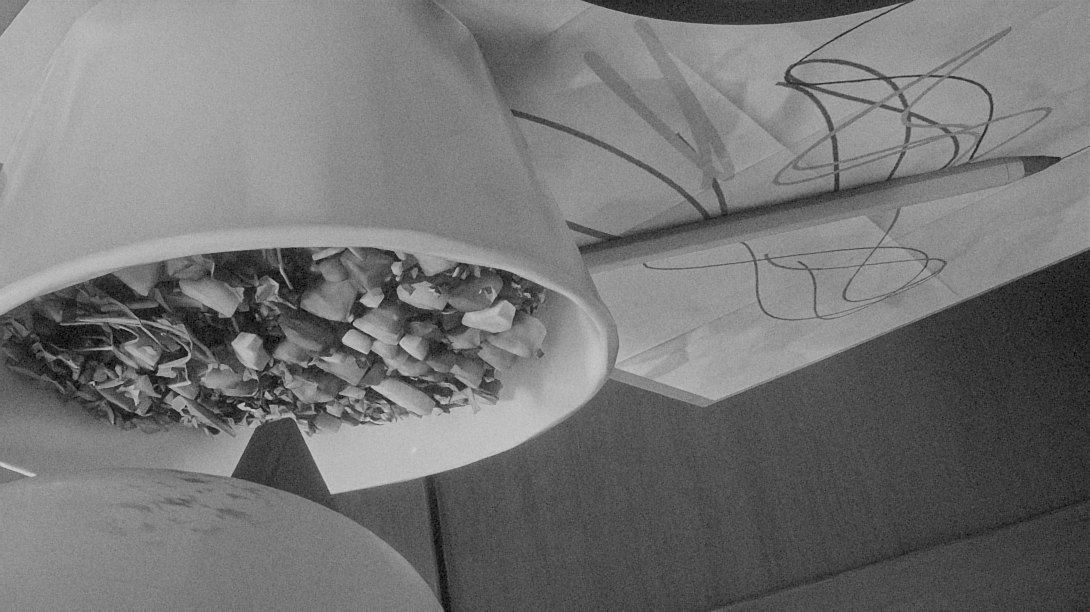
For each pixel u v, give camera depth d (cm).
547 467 66.2
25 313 14.4
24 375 15.8
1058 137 24.1
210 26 13.2
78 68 13.5
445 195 12.4
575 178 22.3
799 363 36.8
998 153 24.3
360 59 13.3
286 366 15.4
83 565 6.6
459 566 69.0
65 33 15.3
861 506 52.3
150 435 19.0
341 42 13.4
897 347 53.1
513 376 19.3
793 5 17.4
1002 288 50.1
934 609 47.5
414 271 13.8
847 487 53.0
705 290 29.1
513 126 15.5
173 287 13.9
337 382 16.6
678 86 19.7
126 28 13.5
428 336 14.9
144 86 12.5
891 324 34.6
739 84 19.9
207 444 19.7
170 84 12.4
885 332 35.5
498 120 14.8
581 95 19.4
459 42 15.7
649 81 19.4
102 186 11.5
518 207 13.4
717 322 31.6
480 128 14.1
